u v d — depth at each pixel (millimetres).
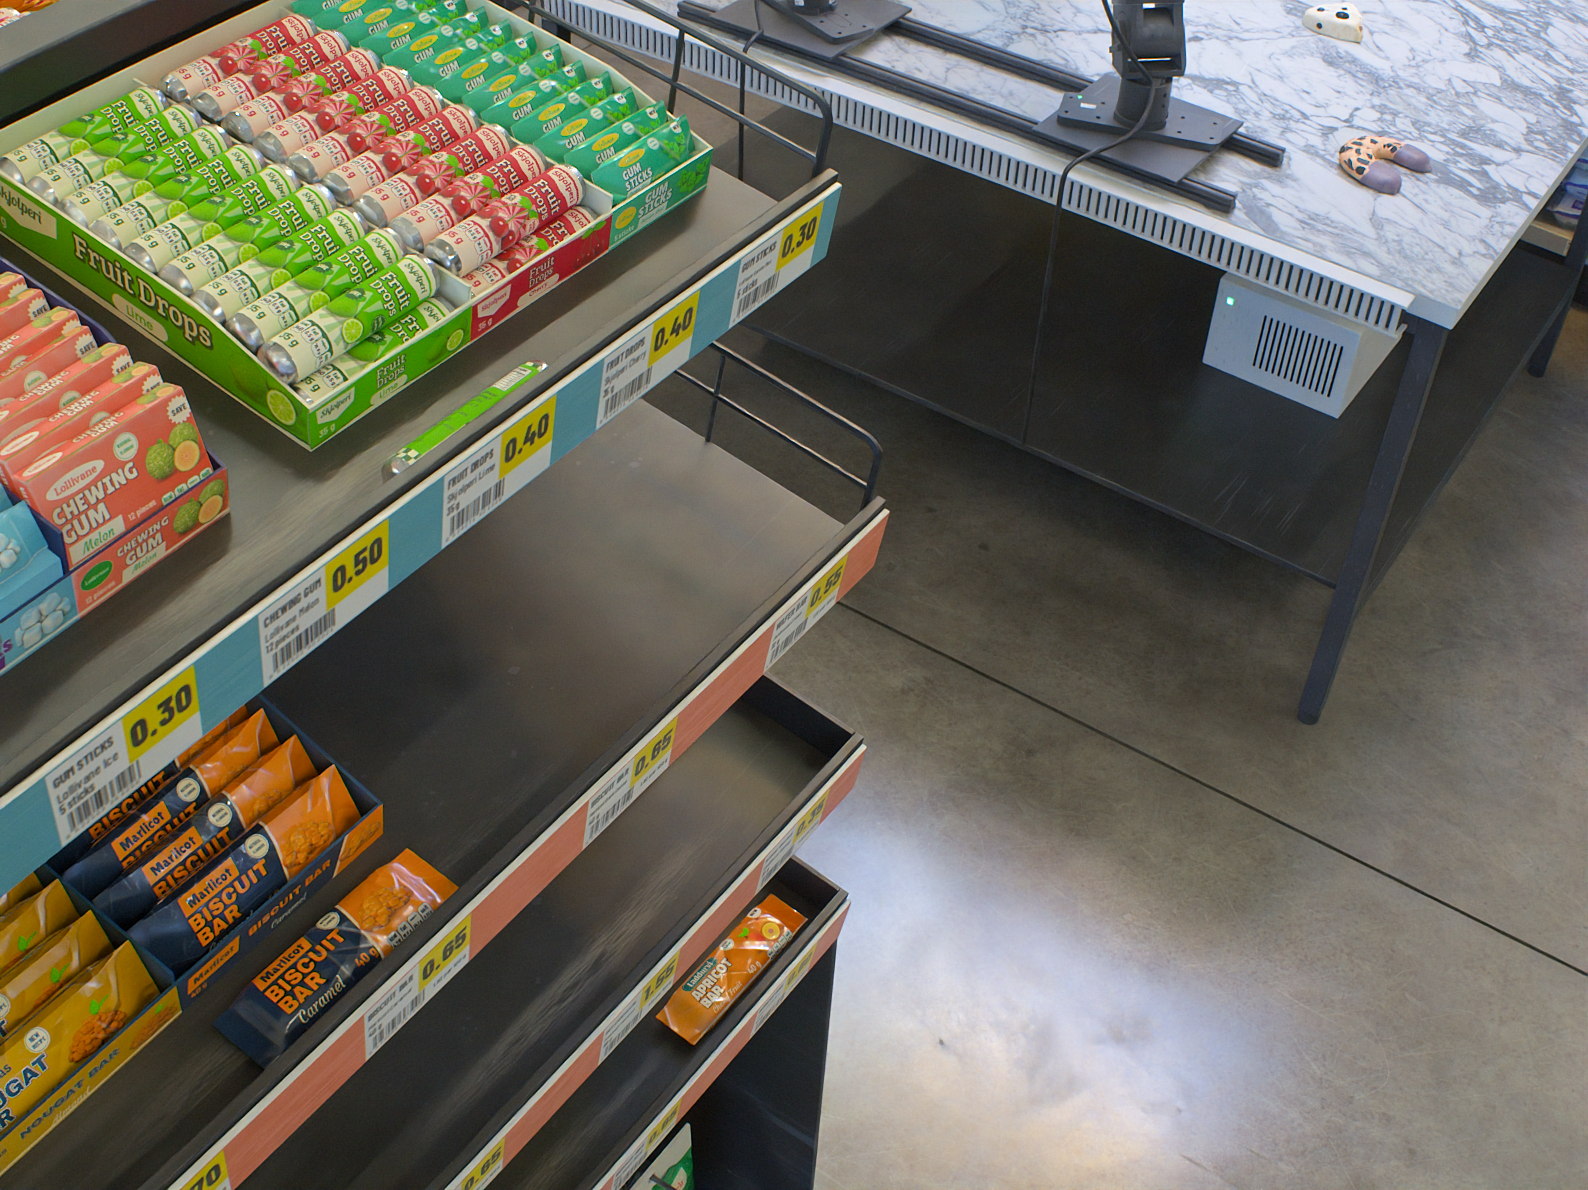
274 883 813
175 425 699
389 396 796
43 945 754
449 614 958
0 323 710
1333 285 2034
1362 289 2013
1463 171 2222
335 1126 961
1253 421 2608
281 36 901
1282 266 2063
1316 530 2435
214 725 685
